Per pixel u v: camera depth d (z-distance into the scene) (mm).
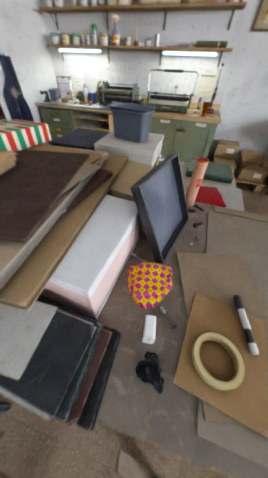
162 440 297
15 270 322
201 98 2393
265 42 2035
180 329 423
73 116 2666
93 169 565
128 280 512
